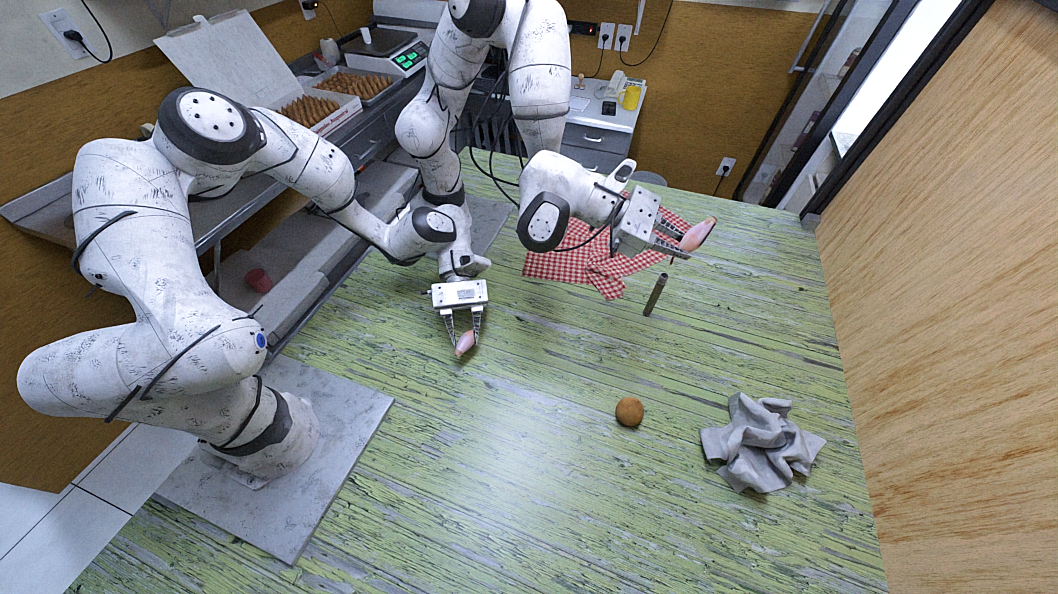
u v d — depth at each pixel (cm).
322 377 83.0
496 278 104.3
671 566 62.8
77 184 44.4
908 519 61.2
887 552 63.1
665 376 85.3
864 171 101.2
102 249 43.5
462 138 239.2
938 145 78.2
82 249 43.5
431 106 84.4
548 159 63.7
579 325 94.2
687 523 66.8
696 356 88.7
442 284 84.1
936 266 70.0
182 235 49.5
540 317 95.7
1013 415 51.0
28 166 115.8
